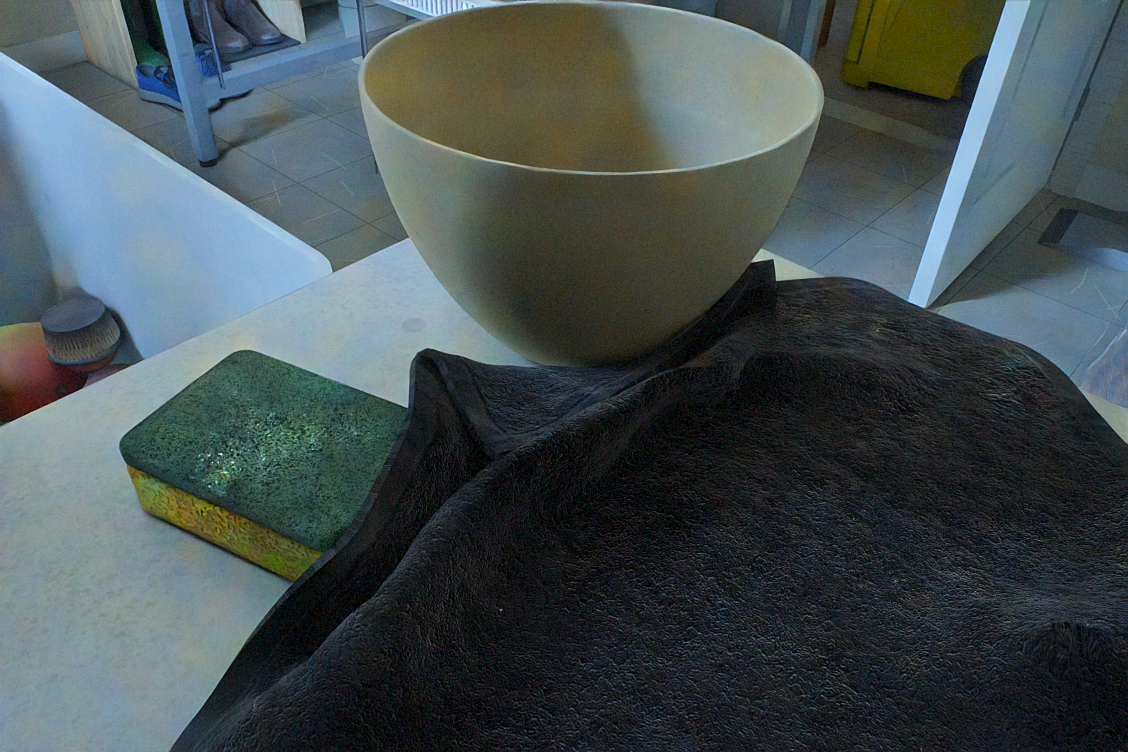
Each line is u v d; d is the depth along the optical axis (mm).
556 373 363
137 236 713
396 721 248
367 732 242
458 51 410
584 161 451
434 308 428
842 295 441
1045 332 1987
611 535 315
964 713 262
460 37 407
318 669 247
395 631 258
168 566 305
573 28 426
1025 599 290
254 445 305
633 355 377
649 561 307
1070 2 1836
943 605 295
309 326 414
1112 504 331
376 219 2279
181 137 2613
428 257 348
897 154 2683
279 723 238
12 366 809
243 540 297
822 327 420
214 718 256
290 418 316
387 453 304
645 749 254
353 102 2852
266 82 2485
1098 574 302
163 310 742
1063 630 265
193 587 298
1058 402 382
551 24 424
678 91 428
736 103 409
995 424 370
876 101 3001
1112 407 387
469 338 411
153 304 752
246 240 584
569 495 319
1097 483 343
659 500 329
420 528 302
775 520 324
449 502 289
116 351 834
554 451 306
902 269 2174
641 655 278
